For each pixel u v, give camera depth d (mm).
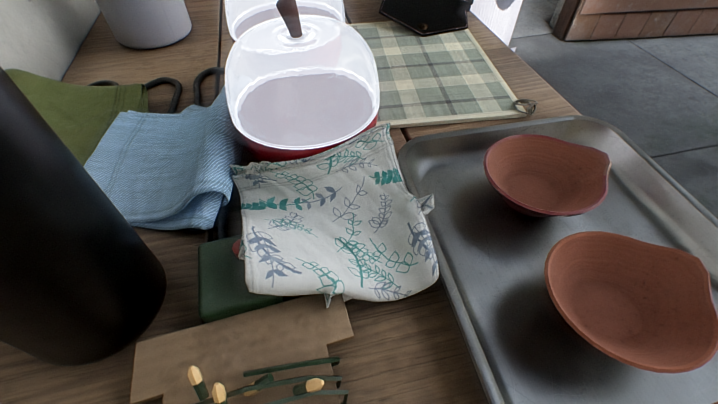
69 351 178
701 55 1950
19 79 310
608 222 252
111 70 405
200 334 192
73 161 154
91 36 460
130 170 280
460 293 216
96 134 307
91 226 158
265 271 185
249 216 227
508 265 232
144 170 280
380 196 256
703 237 230
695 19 2009
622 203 263
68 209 146
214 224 261
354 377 191
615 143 284
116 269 174
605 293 209
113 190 271
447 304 216
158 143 297
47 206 137
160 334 208
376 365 195
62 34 417
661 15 1985
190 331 193
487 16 1710
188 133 300
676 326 185
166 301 222
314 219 249
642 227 249
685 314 186
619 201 264
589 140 300
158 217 252
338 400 170
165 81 381
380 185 257
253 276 182
